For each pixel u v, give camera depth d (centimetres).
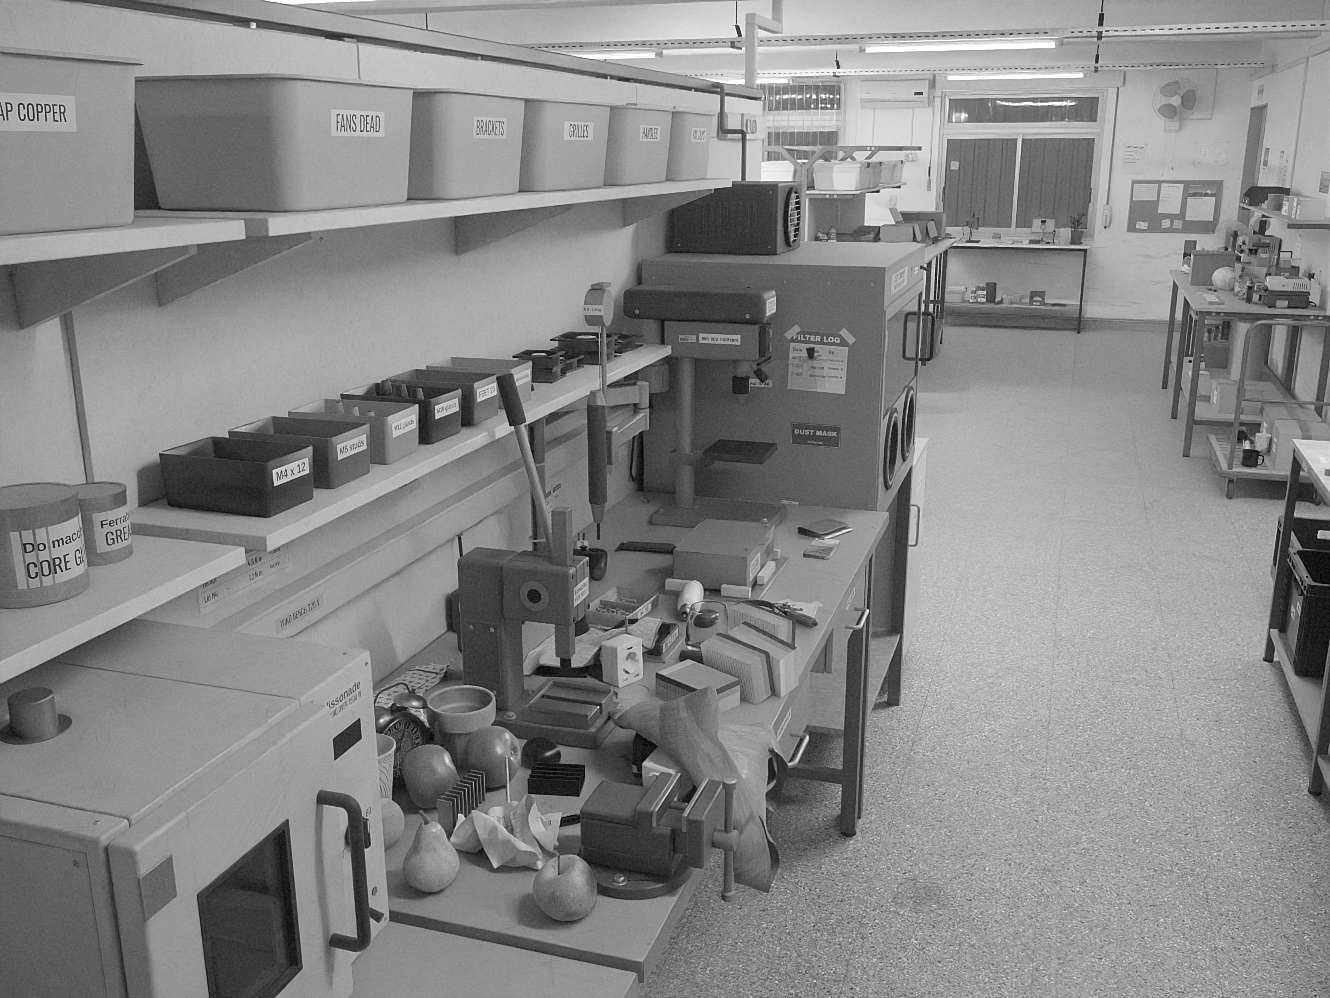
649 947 143.3
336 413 182.1
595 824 154.8
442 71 220.4
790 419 319.3
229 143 140.7
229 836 109.6
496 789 178.6
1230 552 568.7
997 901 305.5
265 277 175.3
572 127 213.5
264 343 176.3
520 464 256.7
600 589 259.7
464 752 183.6
